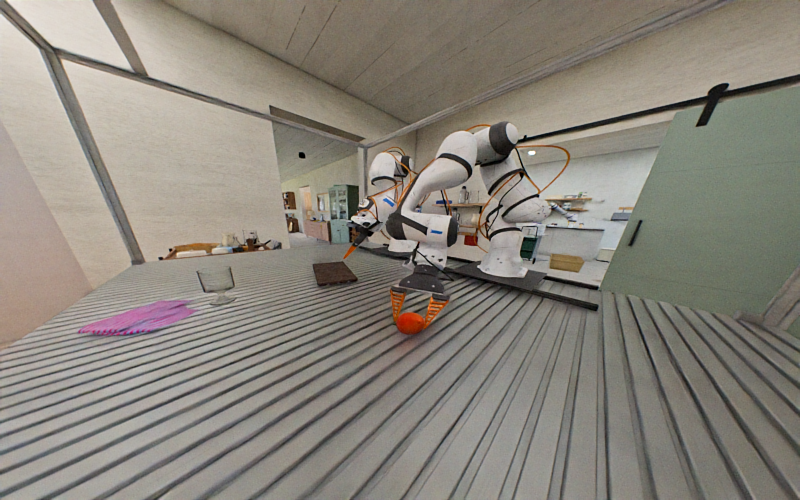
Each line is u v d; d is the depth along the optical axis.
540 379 0.295
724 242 1.262
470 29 1.343
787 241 1.120
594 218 4.108
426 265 0.468
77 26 1.054
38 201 1.151
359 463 0.191
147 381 0.276
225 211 1.669
